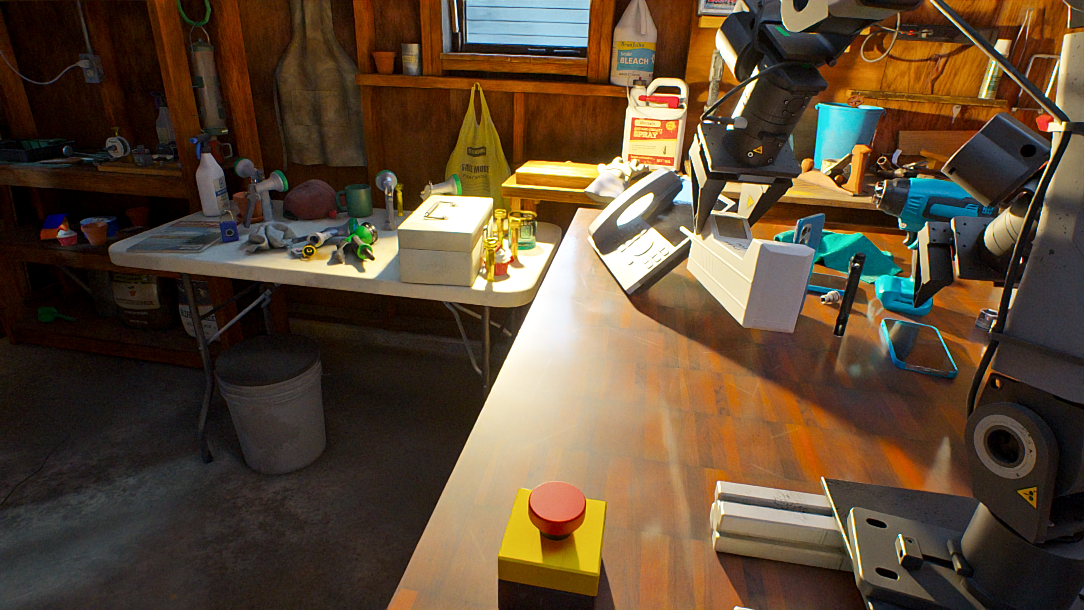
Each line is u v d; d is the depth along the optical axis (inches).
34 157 83.83
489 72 84.79
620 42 74.96
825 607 15.99
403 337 101.04
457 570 16.78
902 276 40.81
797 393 26.20
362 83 83.35
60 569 56.91
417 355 99.48
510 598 15.28
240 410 66.76
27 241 88.87
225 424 79.90
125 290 93.15
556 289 36.36
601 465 21.26
